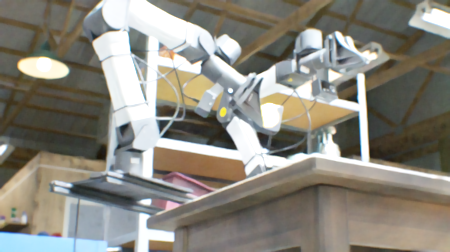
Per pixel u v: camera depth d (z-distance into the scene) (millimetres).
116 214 7939
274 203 1140
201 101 1515
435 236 1133
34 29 9162
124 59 1365
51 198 7577
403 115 10639
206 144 12285
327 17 9961
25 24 9056
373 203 1078
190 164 2939
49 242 2242
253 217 1195
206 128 11995
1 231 8026
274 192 1097
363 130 3186
